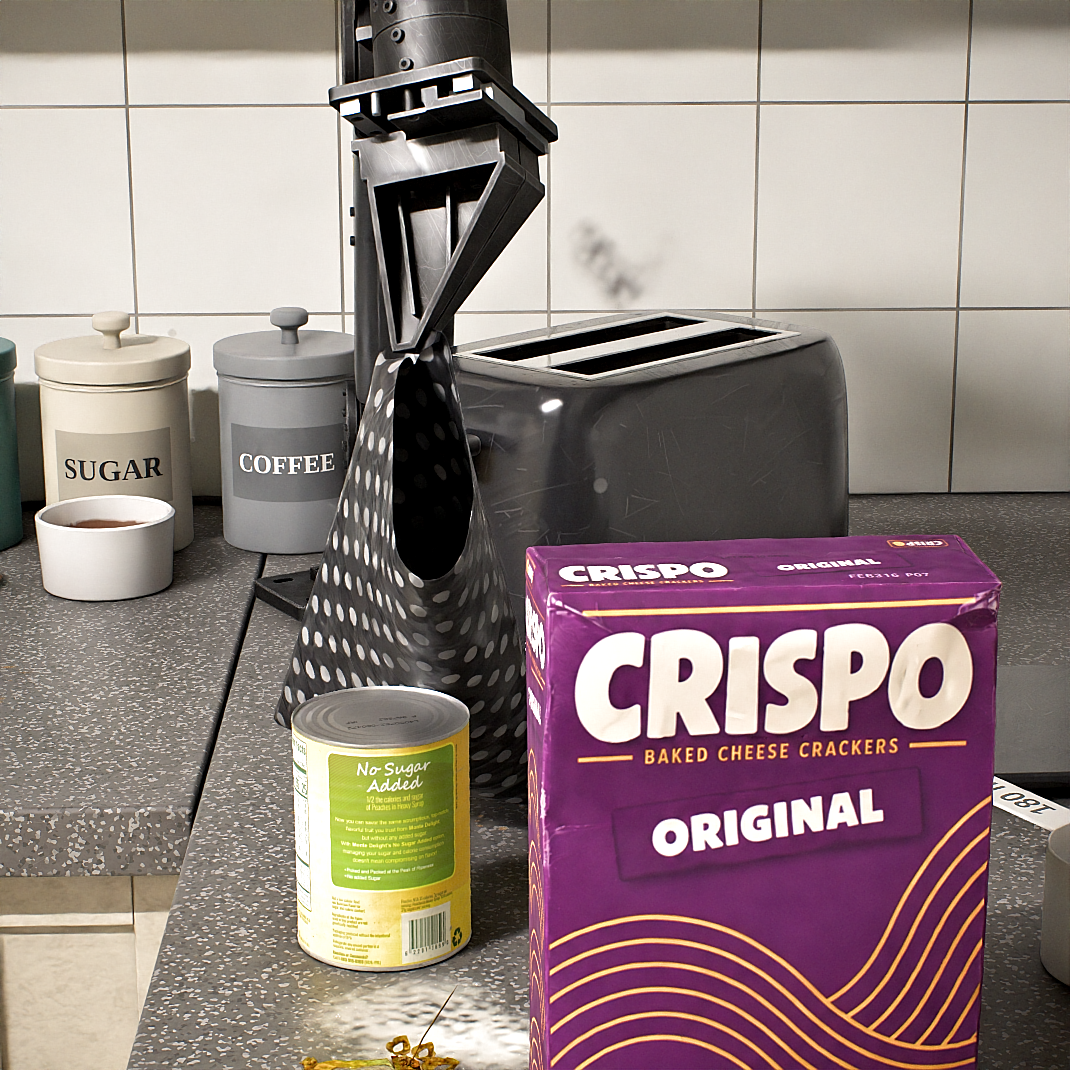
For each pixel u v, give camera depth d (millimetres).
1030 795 1073
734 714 835
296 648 1167
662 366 1313
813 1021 864
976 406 1795
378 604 1051
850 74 1729
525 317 1768
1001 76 1732
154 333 1763
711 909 852
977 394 1793
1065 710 1288
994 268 1769
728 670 828
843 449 1413
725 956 855
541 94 1726
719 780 844
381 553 1030
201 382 1774
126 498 1612
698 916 852
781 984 859
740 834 850
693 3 1712
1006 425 1800
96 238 1744
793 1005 861
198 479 1793
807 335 1401
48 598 1556
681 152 1740
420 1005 994
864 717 840
